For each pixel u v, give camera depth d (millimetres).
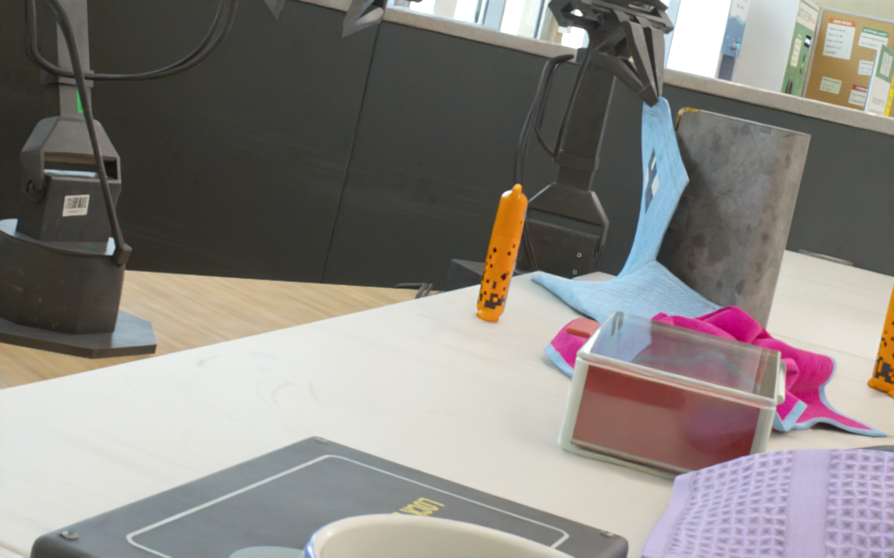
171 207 2696
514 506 690
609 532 676
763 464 760
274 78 2649
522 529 659
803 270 2087
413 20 2566
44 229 1395
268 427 781
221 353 914
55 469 642
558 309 1341
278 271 2614
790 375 1069
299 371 914
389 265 2546
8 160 2824
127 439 707
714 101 2385
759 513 718
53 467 643
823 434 1053
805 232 2319
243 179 2653
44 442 673
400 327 1112
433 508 662
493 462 809
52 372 1277
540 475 803
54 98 1439
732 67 9862
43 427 694
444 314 1201
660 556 680
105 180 1390
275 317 1702
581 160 1893
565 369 1073
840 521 705
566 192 1893
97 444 689
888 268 2271
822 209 2313
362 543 371
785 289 1833
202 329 1563
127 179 2732
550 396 995
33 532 566
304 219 2606
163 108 2719
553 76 1923
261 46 2663
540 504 751
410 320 1147
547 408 960
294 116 2630
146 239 2708
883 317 1763
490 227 2492
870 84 3379
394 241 2547
